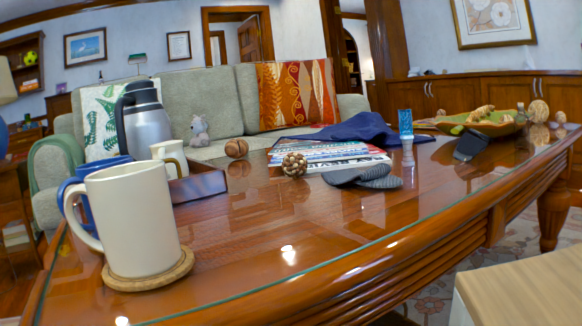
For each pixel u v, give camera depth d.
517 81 1.790
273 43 4.820
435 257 0.430
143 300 0.252
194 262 0.331
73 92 1.590
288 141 0.929
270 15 4.759
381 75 2.904
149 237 0.267
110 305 0.241
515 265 0.266
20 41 2.799
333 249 0.323
